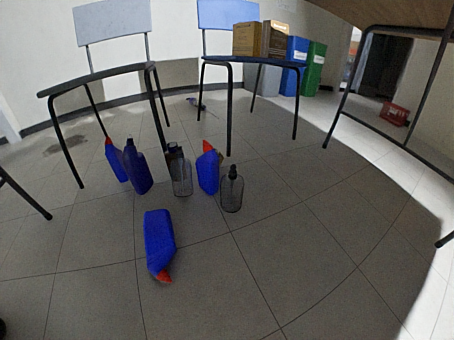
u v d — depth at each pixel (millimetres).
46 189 559
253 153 812
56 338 173
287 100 1679
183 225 489
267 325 267
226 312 295
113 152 527
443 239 300
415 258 317
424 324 173
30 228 384
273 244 439
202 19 676
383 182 635
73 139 980
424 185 598
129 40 1216
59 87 333
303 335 238
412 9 192
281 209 541
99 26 508
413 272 285
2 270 239
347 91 628
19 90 900
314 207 542
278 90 1711
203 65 802
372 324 218
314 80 1790
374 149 905
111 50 1197
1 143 1013
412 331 173
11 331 144
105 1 453
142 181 554
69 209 490
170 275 362
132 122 1158
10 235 336
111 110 1480
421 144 1084
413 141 1118
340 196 578
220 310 299
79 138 988
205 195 592
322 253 402
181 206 549
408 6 189
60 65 1020
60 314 217
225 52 1682
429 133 1055
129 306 282
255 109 1356
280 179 663
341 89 2783
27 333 156
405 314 208
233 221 506
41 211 397
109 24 523
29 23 652
